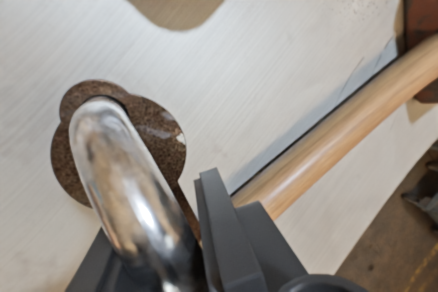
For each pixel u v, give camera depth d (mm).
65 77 118
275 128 176
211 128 155
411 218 2084
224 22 142
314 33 170
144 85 133
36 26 110
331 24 174
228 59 149
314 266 235
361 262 1950
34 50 111
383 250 2036
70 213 133
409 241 2155
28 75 113
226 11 141
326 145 161
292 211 205
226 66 149
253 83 160
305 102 182
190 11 133
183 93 142
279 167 160
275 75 165
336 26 176
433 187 2088
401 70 178
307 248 224
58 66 116
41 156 122
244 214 54
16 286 133
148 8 125
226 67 150
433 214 1768
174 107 142
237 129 163
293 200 158
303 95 179
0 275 129
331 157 161
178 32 133
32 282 135
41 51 112
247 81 158
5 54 109
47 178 125
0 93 111
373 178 239
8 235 125
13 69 111
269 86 166
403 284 2263
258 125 170
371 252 1974
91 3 115
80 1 114
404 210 2017
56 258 136
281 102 173
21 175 120
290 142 185
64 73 117
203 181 58
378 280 2107
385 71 186
